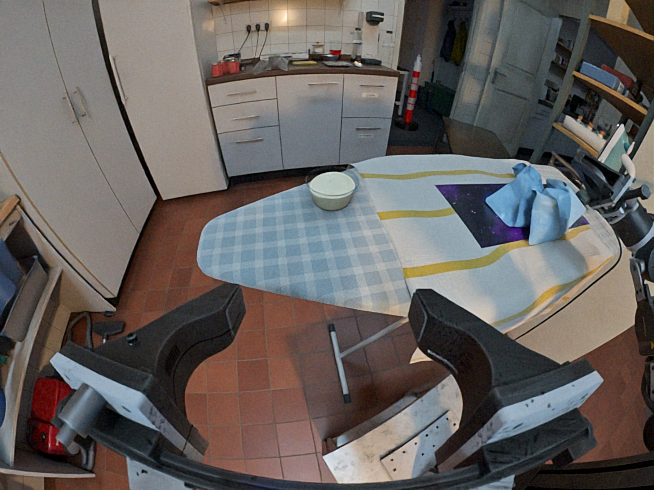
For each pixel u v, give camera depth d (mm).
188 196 1819
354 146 1795
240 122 1481
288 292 280
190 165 1574
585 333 577
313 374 970
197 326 83
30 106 414
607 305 489
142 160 1982
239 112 1427
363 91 1469
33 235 569
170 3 753
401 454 409
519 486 146
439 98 3331
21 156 425
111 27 707
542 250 317
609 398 632
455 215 367
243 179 1904
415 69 2325
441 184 428
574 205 332
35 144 489
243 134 1552
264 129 1560
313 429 804
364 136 1740
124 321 1053
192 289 1237
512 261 301
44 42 358
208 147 1511
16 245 559
